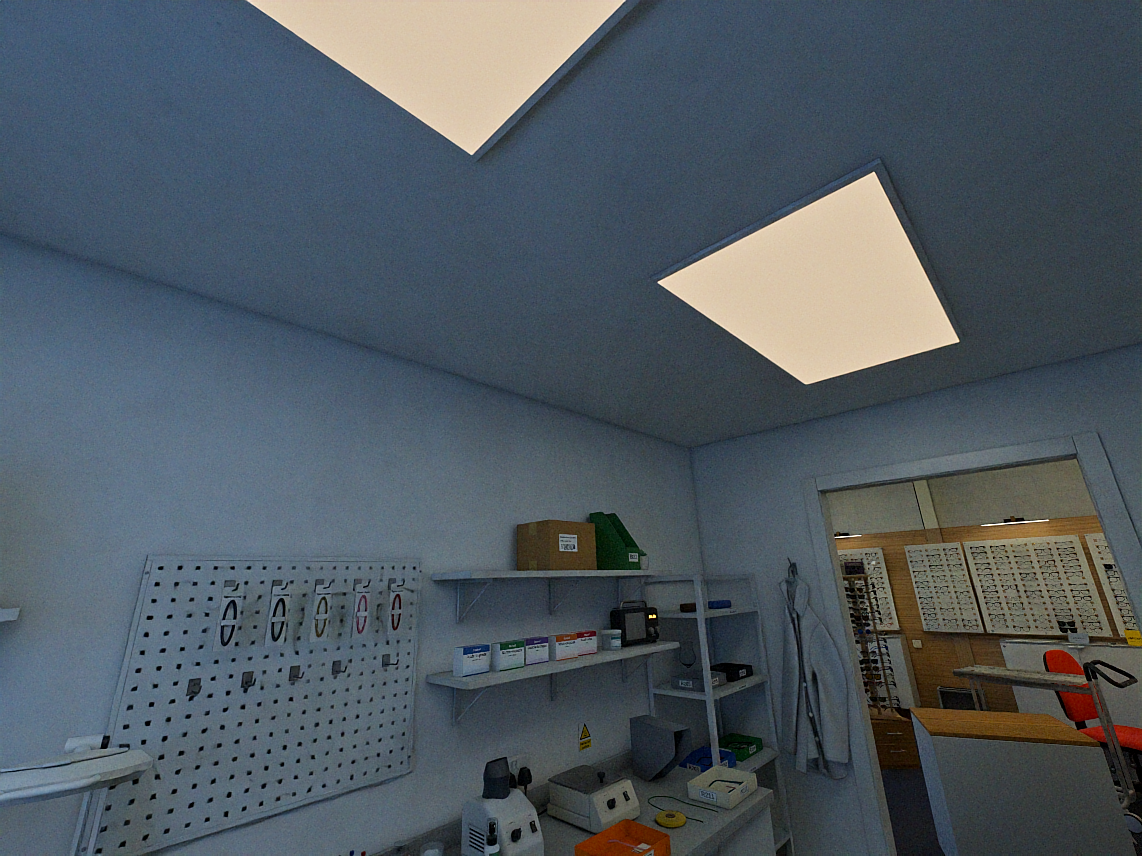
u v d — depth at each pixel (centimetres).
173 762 115.6
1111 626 505.6
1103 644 488.5
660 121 94.7
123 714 111.7
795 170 107.2
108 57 80.2
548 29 76.9
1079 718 392.2
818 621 248.5
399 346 178.5
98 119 90.5
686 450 325.1
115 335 128.2
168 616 122.3
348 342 173.9
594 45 79.6
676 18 77.4
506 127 93.2
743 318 164.2
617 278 143.0
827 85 88.8
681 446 321.7
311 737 136.2
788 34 80.3
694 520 311.0
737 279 142.7
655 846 142.8
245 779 124.1
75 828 103.8
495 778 151.2
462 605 179.0
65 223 115.1
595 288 147.5
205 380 140.2
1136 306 168.3
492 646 170.1
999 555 566.8
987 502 594.2
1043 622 531.4
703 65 84.6
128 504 122.1
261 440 146.7
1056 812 261.2
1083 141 102.3
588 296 151.5
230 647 124.5
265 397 150.3
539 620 204.4
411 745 154.6
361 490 164.4
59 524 112.8
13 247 118.5
